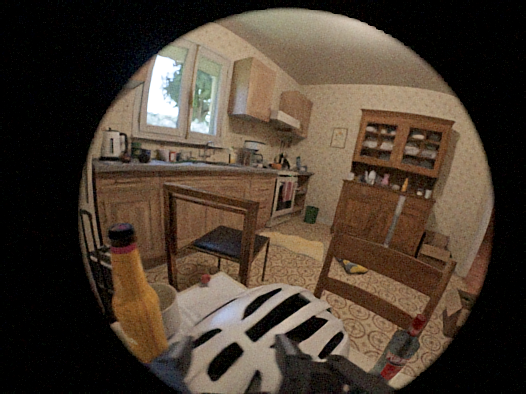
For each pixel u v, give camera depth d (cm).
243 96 201.2
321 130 323.8
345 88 287.9
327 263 63.0
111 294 79.3
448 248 249.4
